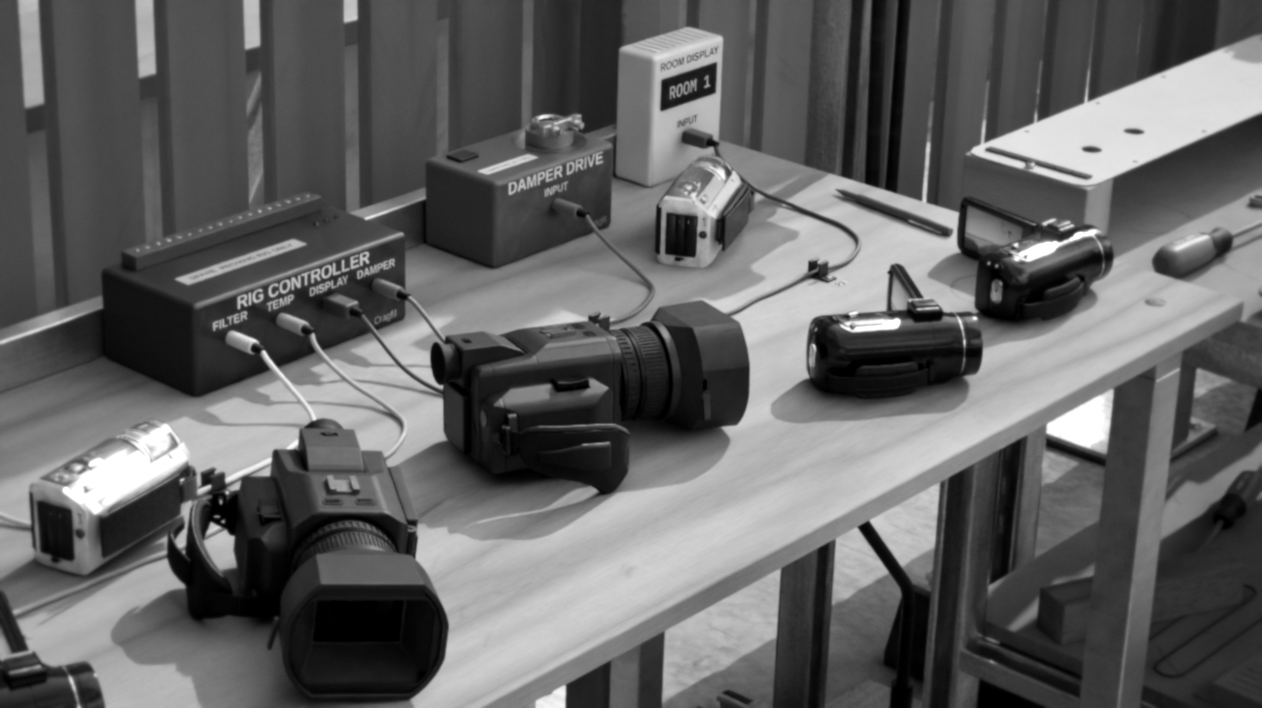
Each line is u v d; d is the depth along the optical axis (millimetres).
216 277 2038
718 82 2497
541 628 1711
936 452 1967
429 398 2029
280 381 2049
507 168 2273
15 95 2224
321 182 2522
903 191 3283
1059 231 2226
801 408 2031
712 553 1812
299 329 2038
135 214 2360
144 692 1625
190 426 1971
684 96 2462
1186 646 2652
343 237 2123
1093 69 3568
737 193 2324
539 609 1734
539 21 2700
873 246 2347
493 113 2677
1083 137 2537
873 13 2555
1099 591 2346
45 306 3763
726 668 3266
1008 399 2058
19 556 1779
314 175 2513
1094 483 3765
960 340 2055
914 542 3585
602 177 2343
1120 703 2369
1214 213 2566
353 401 2020
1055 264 2203
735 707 3006
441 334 2093
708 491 1898
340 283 2096
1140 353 2147
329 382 2050
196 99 2375
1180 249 2396
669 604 1745
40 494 1744
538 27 2703
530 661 1673
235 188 2441
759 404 2036
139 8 4036
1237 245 2489
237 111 2416
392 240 2127
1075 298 2210
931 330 2054
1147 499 2295
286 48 2440
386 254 2126
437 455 1939
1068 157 2483
